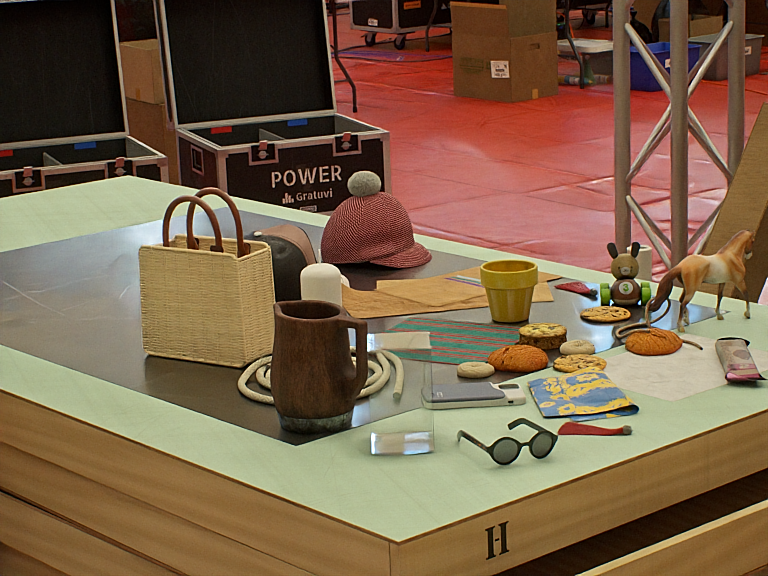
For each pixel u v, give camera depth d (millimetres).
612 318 3384
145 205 4578
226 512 2694
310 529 2548
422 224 8412
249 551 2669
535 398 2955
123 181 4894
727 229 5026
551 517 2592
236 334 3179
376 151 7918
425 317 3465
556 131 10667
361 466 2692
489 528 2515
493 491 2573
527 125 10906
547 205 8707
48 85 8048
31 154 7916
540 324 3293
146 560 2901
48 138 8057
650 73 11923
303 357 2809
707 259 3297
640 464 2698
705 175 9255
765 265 5029
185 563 2807
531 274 3381
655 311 3317
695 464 2781
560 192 8987
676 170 5632
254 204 4539
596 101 11682
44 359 3291
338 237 3862
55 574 3176
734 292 4926
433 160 9934
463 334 3339
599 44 12346
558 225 8284
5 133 7992
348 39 15382
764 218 4994
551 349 3230
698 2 13384
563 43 12471
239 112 8400
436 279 3731
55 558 3110
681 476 2764
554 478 2613
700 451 2784
